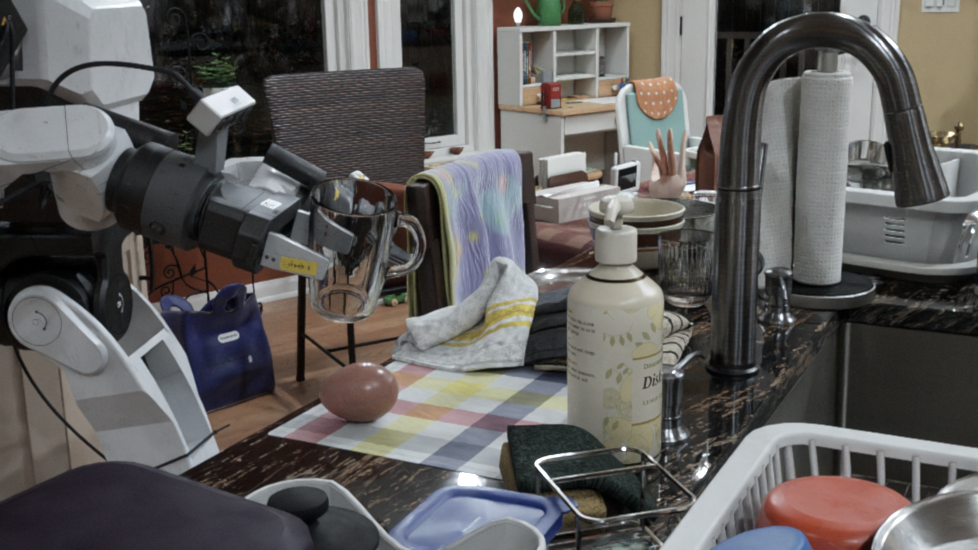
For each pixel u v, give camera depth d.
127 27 1.521
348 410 1.144
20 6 1.372
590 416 1.030
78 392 1.545
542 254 2.716
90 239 1.505
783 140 1.570
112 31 1.474
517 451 0.956
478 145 5.688
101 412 1.562
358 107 3.975
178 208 1.087
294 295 5.134
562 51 5.837
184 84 1.081
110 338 1.526
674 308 1.552
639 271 1.028
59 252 1.513
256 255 1.077
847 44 1.174
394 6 5.295
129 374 1.533
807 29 1.183
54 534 0.550
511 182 2.171
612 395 1.017
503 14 5.650
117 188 1.093
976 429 1.540
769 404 1.232
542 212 2.917
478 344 1.329
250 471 1.060
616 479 0.938
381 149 4.026
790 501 0.666
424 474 1.047
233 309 3.769
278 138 3.813
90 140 1.083
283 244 1.079
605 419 1.024
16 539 0.544
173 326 3.725
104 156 1.094
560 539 0.917
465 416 1.181
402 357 1.350
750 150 1.233
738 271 1.261
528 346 1.330
